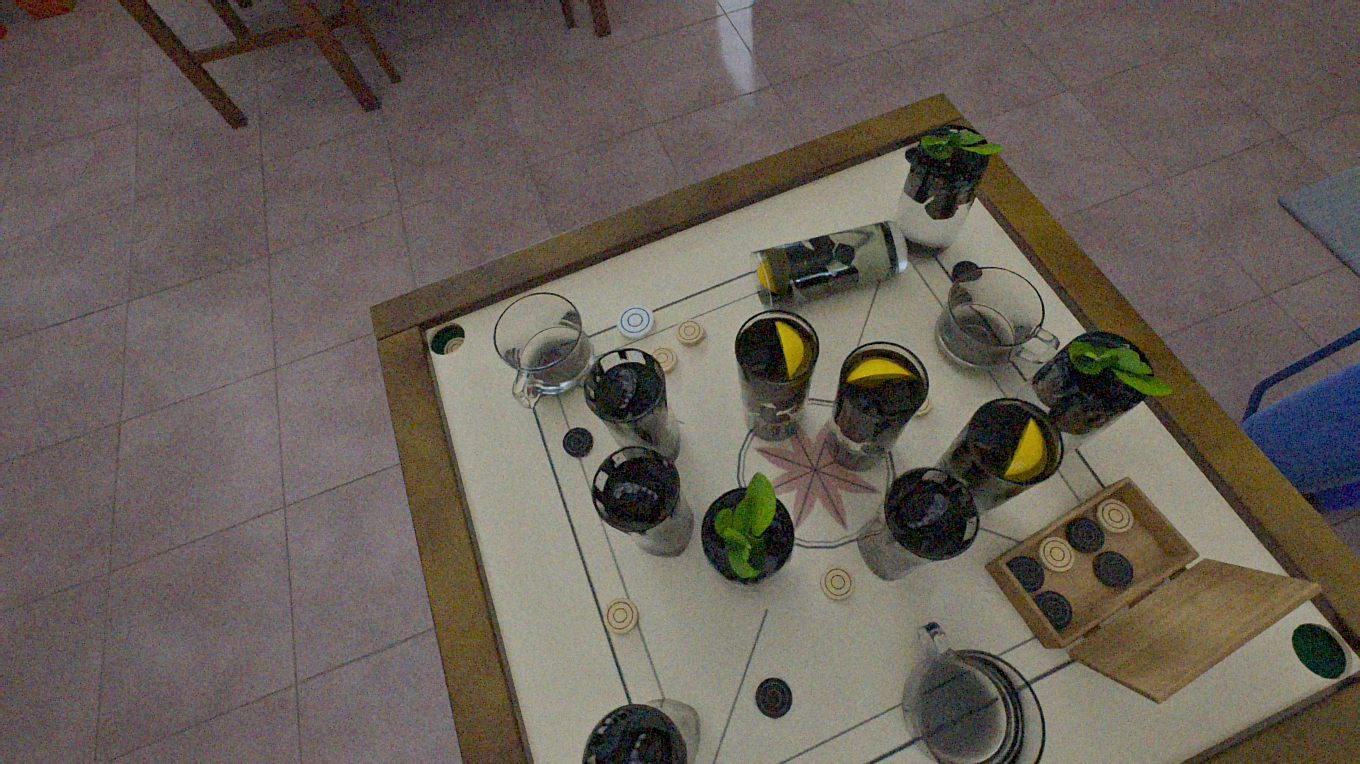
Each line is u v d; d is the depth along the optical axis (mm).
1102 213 1280
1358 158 1294
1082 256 658
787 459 601
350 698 979
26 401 1268
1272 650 502
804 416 619
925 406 606
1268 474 547
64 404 1258
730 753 498
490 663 525
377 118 1564
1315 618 510
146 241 1437
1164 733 483
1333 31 1457
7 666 1041
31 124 1648
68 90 1700
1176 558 520
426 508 589
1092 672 504
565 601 558
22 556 1123
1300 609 514
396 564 1067
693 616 545
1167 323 1161
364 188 1460
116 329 1332
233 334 1304
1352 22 1465
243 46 1434
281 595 1058
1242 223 1245
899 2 1615
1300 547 520
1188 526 548
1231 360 1120
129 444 1207
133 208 1490
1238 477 548
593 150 1458
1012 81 1462
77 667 1032
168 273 1390
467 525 581
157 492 1158
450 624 541
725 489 593
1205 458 558
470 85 1592
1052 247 666
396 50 1678
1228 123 1360
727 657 529
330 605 1045
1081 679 503
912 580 545
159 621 1054
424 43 1682
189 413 1228
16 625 1070
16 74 1746
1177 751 478
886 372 469
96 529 1135
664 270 707
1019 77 1466
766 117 1465
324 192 1465
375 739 952
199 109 1629
